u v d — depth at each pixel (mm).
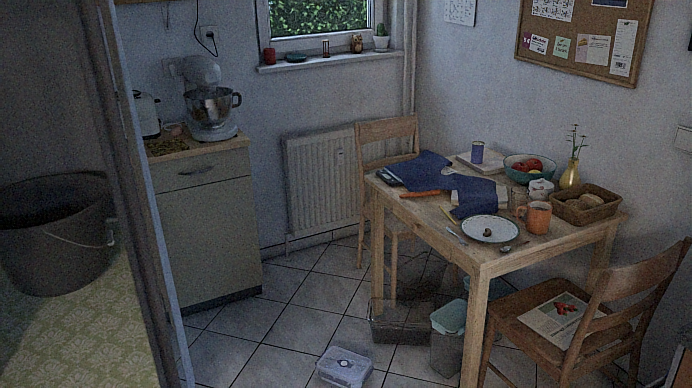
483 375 2059
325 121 2903
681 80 1669
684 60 1647
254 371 2270
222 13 2436
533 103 2268
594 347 1732
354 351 2369
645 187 1868
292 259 3064
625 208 1962
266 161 2835
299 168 2826
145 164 704
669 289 1867
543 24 2111
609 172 1992
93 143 1653
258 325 2543
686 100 1668
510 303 1947
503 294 2282
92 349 1200
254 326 2537
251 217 2493
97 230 1385
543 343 1751
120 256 1558
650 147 1817
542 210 1840
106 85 593
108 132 620
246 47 2548
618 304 2086
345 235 3272
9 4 1411
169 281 775
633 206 1929
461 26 2590
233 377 2241
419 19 2899
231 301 2702
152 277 711
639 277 1487
